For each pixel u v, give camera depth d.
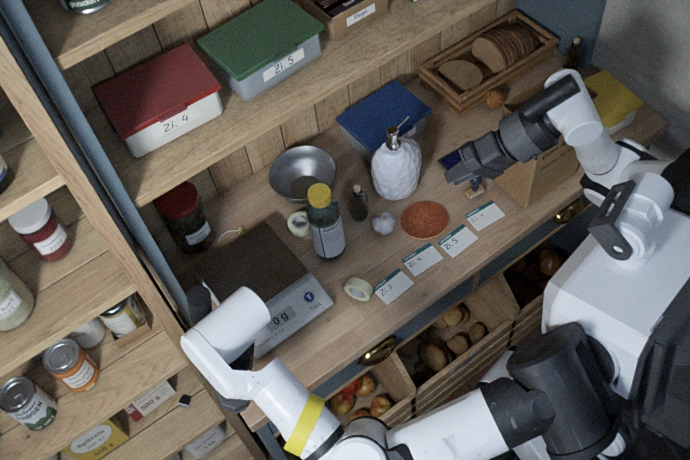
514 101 1.365
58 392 1.415
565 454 0.872
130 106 1.112
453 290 1.509
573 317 0.944
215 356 0.918
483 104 1.677
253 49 1.161
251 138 1.161
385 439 0.930
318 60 1.233
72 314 1.146
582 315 0.936
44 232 1.147
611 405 0.909
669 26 1.455
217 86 1.121
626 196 0.881
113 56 1.180
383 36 1.254
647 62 1.566
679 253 0.949
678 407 0.943
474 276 1.534
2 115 1.001
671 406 0.955
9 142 0.967
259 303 0.965
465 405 0.896
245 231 1.529
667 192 0.900
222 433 2.017
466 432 0.877
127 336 1.447
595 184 1.309
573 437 0.861
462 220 1.492
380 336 1.366
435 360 2.026
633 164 1.268
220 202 1.582
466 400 0.903
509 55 1.666
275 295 1.371
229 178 1.577
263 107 1.179
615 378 0.939
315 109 1.604
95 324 1.438
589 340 0.921
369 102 1.618
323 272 1.451
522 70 1.691
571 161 1.479
